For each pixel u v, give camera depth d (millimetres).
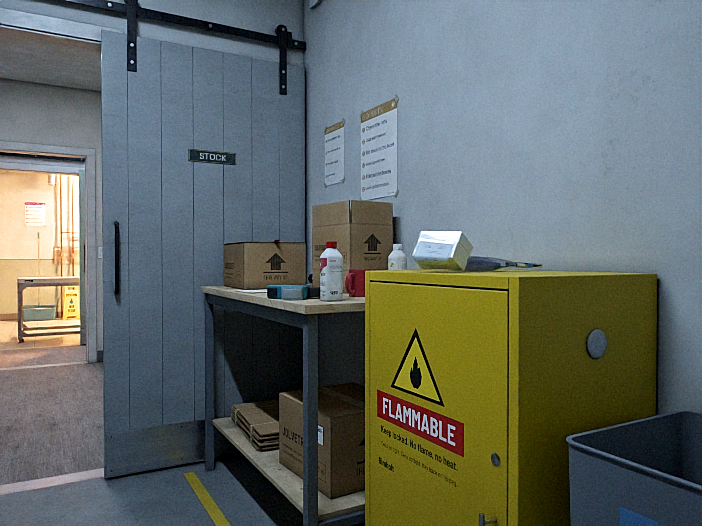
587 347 1175
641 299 1269
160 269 2671
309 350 1633
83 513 2237
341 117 2696
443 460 1288
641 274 1269
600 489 956
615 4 1398
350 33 2610
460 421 1234
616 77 1397
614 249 1405
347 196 2649
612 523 937
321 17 2882
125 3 2634
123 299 2591
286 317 1784
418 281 1370
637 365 1265
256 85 2895
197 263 2758
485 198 1817
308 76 3030
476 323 1186
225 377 2835
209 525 2136
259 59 2902
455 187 1949
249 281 2391
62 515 2219
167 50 2674
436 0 2036
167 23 2729
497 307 1130
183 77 2712
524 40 1664
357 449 1847
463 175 1912
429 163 2080
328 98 2818
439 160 2027
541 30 1607
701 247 1219
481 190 1833
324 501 1780
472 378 1198
